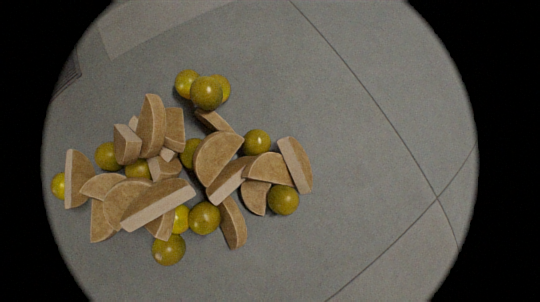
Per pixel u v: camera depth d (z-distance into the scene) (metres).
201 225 0.372
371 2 0.623
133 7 0.536
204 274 0.428
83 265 0.401
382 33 0.596
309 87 0.531
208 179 0.406
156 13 0.536
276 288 0.436
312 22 0.574
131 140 0.325
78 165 0.392
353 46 0.572
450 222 0.501
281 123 0.506
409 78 0.573
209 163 0.397
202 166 0.391
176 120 0.425
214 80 0.384
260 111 0.506
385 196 0.496
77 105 0.467
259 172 0.396
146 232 0.432
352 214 0.481
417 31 0.624
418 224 0.491
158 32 0.524
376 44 0.584
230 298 0.423
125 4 0.537
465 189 0.526
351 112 0.529
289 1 0.583
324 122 0.517
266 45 0.543
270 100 0.514
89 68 0.488
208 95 0.374
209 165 0.398
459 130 0.561
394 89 0.558
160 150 0.367
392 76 0.566
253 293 0.430
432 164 0.527
